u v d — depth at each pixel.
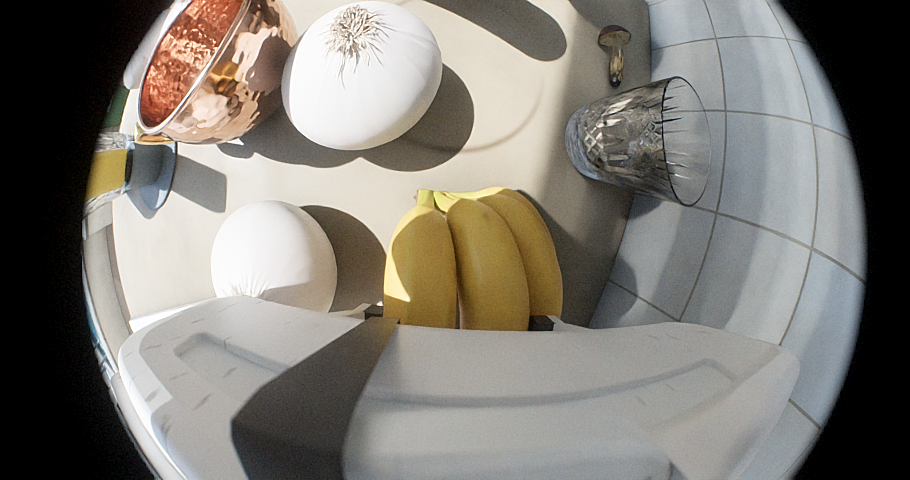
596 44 0.159
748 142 0.093
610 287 0.240
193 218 0.103
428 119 0.147
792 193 0.058
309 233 0.107
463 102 0.150
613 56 0.153
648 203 0.204
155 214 0.077
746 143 0.095
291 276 0.092
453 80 0.143
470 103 0.151
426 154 0.155
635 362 0.050
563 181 0.192
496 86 0.152
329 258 0.119
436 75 0.097
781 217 0.071
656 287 0.186
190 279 0.111
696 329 0.064
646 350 0.056
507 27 0.137
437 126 0.151
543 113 0.169
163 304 0.096
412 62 0.080
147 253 0.077
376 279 0.170
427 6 0.115
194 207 0.101
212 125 0.054
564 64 0.159
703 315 0.134
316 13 0.091
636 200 0.219
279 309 0.063
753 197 0.096
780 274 0.070
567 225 0.207
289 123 0.117
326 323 0.062
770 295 0.077
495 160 0.170
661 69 0.169
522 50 0.147
